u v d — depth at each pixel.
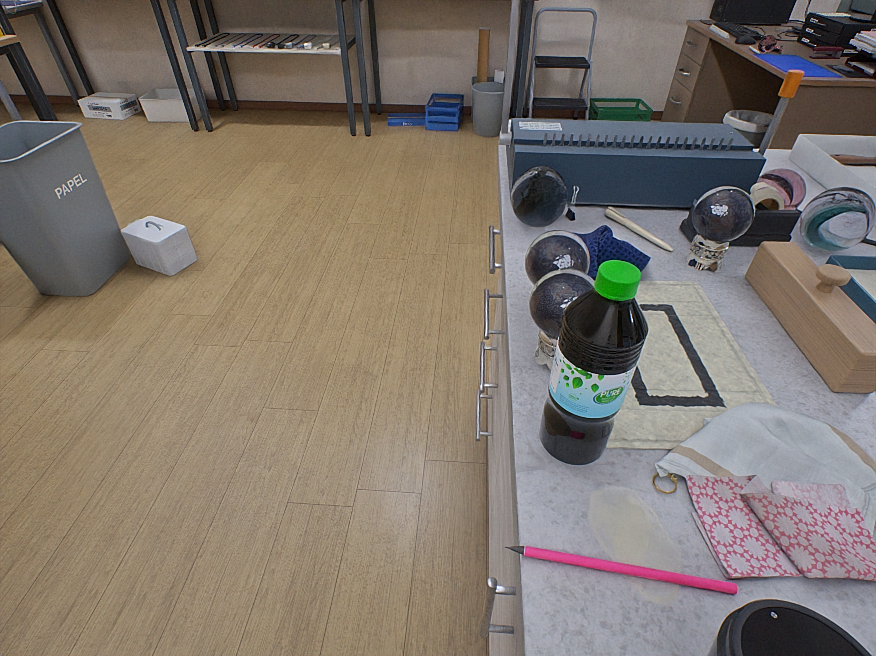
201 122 3.863
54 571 1.246
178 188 2.951
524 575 0.380
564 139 0.831
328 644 1.125
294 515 1.364
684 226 0.778
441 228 2.597
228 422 1.610
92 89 4.075
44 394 1.698
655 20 3.528
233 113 4.036
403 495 1.412
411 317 2.029
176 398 1.687
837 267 0.558
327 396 1.698
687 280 0.686
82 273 2.067
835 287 0.573
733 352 0.571
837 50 2.399
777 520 0.400
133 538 1.312
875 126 2.236
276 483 1.440
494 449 1.171
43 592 1.207
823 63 2.351
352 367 1.806
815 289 0.569
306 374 1.777
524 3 3.458
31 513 1.365
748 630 0.241
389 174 3.123
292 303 2.097
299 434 1.574
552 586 0.374
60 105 4.176
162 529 1.331
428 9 3.577
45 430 1.581
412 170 3.172
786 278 0.602
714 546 0.396
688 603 0.366
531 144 0.832
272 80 3.969
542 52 3.709
